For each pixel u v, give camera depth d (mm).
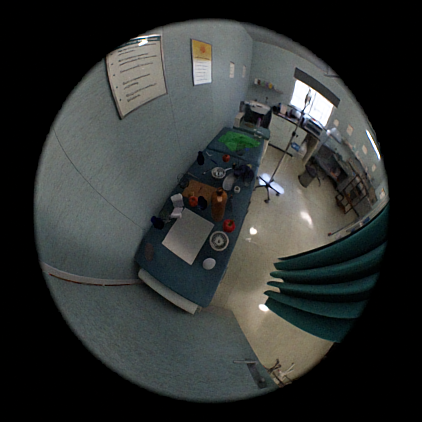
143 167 542
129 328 230
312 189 1816
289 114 1623
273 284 800
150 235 743
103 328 114
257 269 1264
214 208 631
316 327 167
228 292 1158
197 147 1028
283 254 1322
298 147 938
